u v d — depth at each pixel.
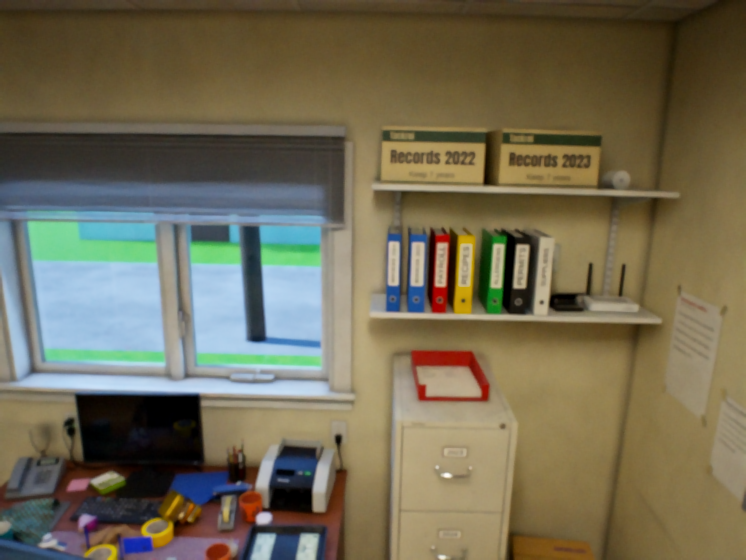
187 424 2.238
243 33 2.043
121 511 2.103
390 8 1.972
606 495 2.496
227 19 2.032
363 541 2.566
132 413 2.216
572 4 1.877
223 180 2.120
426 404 1.853
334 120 2.116
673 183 2.030
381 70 2.071
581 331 2.309
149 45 2.056
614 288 2.263
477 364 2.074
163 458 2.270
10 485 2.176
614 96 2.083
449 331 2.315
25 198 2.146
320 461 2.236
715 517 1.712
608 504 2.507
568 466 2.462
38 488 2.215
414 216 2.201
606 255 2.231
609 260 2.223
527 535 2.550
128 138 2.090
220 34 2.045
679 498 1.930
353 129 2.123
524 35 2.035
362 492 2.503
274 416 2.416
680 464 1.932
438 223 2.207
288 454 2.283
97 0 1.904
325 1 1.899
